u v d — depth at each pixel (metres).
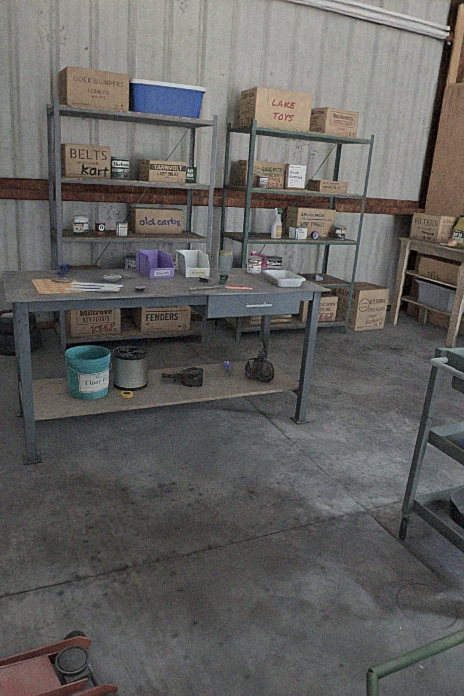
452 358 1.960
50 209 4.158
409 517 2.212
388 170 5.618
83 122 4.248
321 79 4.982
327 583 1.959
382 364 4.375
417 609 1.860
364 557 2.110
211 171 4.082
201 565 2.006
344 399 3.625
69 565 1.951
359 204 5.572
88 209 4.491
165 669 1.566
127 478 2.530
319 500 2.469
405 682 1.573
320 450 2.925
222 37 4.477
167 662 1.590
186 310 4.427
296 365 4.205
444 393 3.857
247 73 4.661
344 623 1.782
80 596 1.813
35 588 1.829
